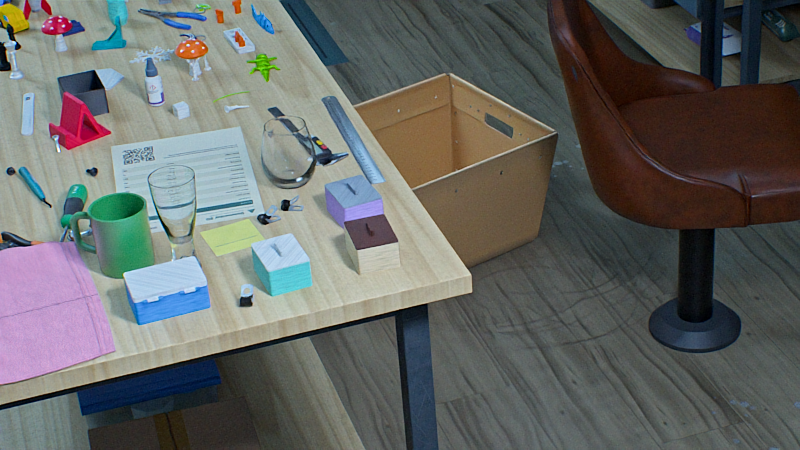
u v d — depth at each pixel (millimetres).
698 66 4320
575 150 4384
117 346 2124
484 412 3418
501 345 3624
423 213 2367
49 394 2167
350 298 2185
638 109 3504
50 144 2641
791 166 3210
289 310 2170
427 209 3703
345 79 4867
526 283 3835
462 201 3759
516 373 3529
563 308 3734
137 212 2292
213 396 3162
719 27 4055
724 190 3161
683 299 3567
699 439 3293
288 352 3273
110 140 2639
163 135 2641
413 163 4171
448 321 3720
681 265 3530
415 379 2336
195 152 2581
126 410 3131
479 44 5017
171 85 2803
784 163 3220
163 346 2117
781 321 3630
